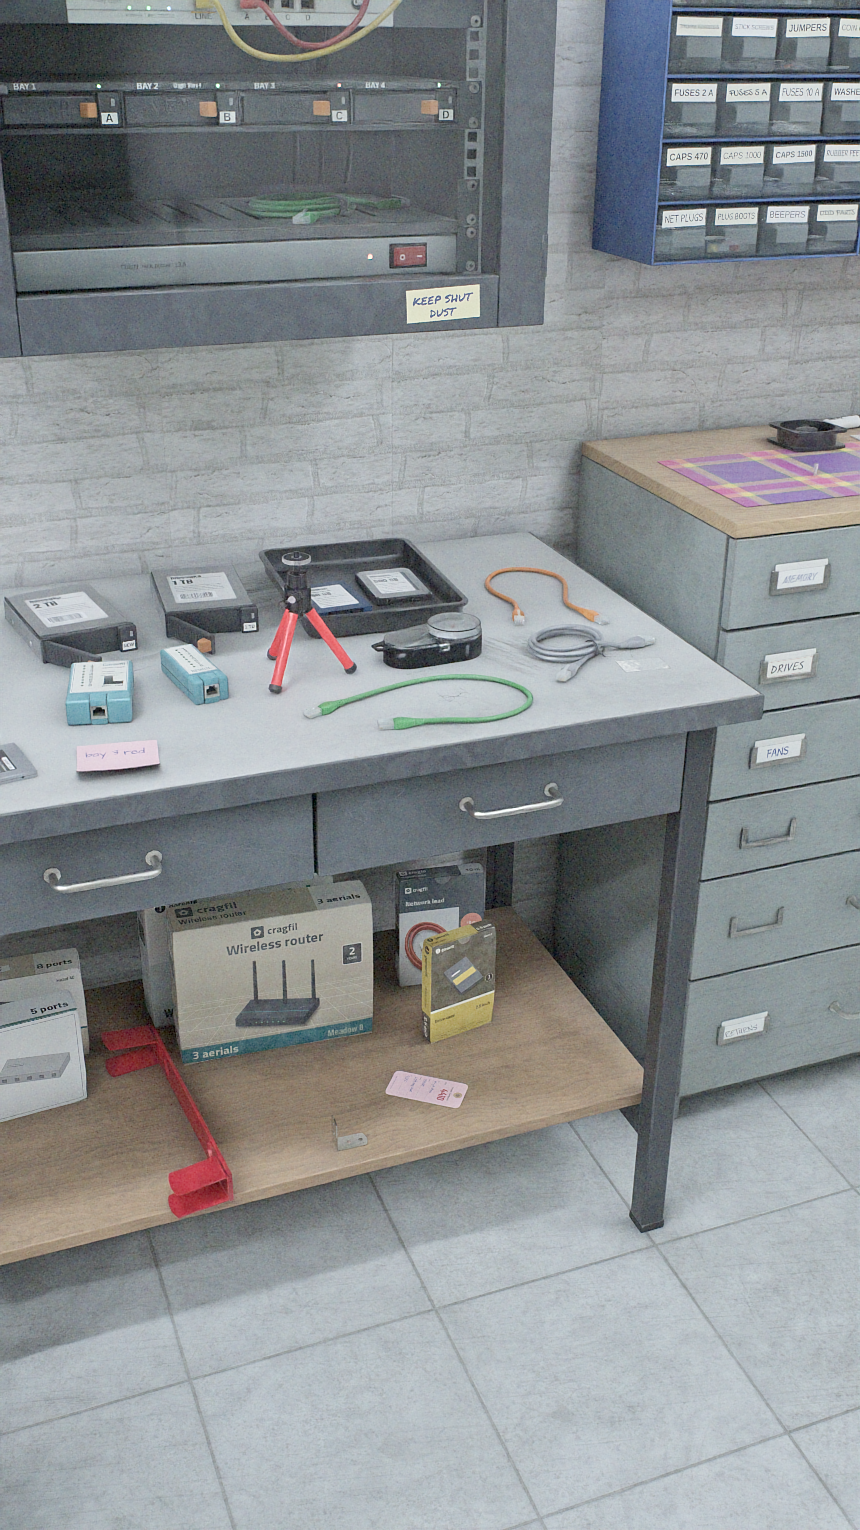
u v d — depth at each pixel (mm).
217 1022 1885
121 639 1653
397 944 2036
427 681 1593
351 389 1910
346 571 1902
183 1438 1632
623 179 1841
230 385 1852
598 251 1952
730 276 2036
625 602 1821
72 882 1412
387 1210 1949
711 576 1779
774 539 1739
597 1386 1700
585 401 2036
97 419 1811
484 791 1539
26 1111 1804
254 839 1464
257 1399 1680
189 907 1861
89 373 1785
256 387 1864
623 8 1781
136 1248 1885
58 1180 1707
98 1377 1705
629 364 2037
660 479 1876
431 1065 1902
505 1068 1898
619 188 1854
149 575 1893
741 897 1959
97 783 1375
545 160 1410
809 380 2150
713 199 1811
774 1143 2073
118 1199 1680
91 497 1848
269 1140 1771
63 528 1851
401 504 2002
